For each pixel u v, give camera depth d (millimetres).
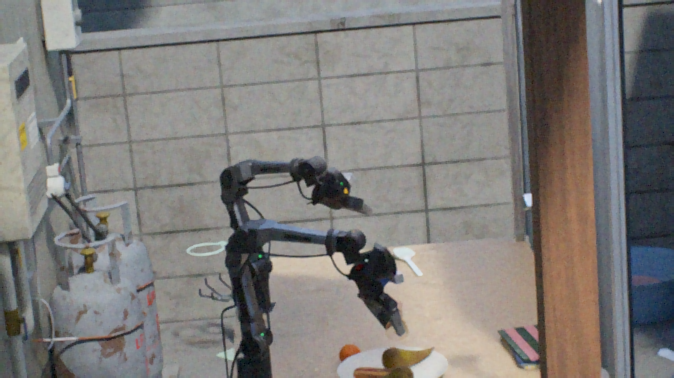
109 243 5407
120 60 6536
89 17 9235
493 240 5160
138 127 6610
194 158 6650
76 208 5734
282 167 4488
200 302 6812
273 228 3953
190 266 6770
